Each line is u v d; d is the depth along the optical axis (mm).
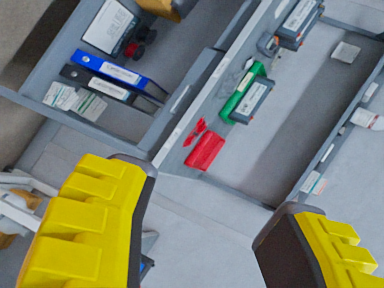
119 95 1777
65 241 91
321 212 138
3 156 2211
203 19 2264
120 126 2258
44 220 95
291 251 124
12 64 1911
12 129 2153
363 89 1830
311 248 122
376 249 1936
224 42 1600
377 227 1950
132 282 90
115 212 105
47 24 1951
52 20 1963
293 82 2124
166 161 1577
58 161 2293
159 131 1591
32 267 83
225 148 2136
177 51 2264
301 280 116
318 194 1896
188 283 2068
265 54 1783
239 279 2027
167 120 1592
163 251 2114
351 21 2117
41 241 89
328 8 2148
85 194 108
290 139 2083
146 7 2026
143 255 1932
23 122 2192
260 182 2078
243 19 1600
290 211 135
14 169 2257
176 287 2075
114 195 111
